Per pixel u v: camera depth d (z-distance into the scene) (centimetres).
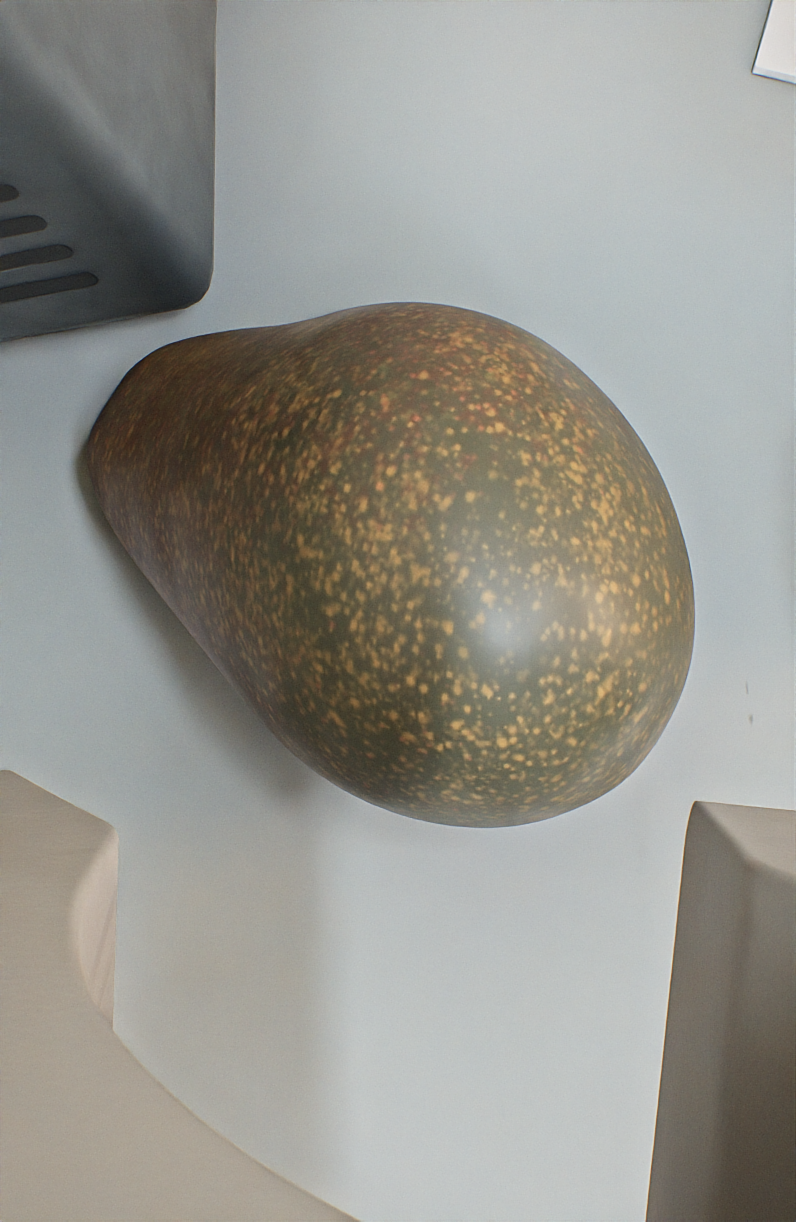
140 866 36.1
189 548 31.4
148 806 36.4
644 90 36.6
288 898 35.2
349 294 37.4
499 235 36.8
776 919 11.7
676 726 33.9
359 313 31.4
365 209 37.7
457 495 28.2
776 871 11.7
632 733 29.3
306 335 31.4
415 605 28.1
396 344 29.8
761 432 34.5
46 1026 8.4
